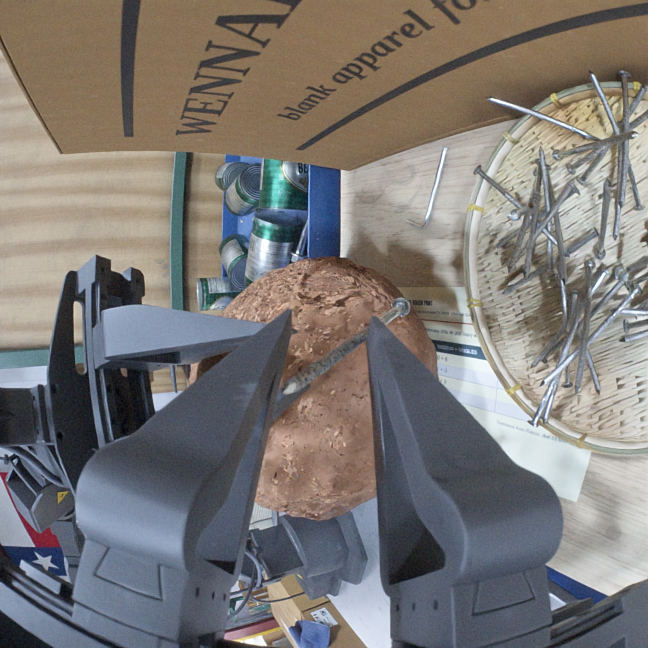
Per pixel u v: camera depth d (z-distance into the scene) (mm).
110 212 664
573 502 157
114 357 114
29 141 506
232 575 62
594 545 135
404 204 290
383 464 80
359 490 171
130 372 150
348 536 457
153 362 139
